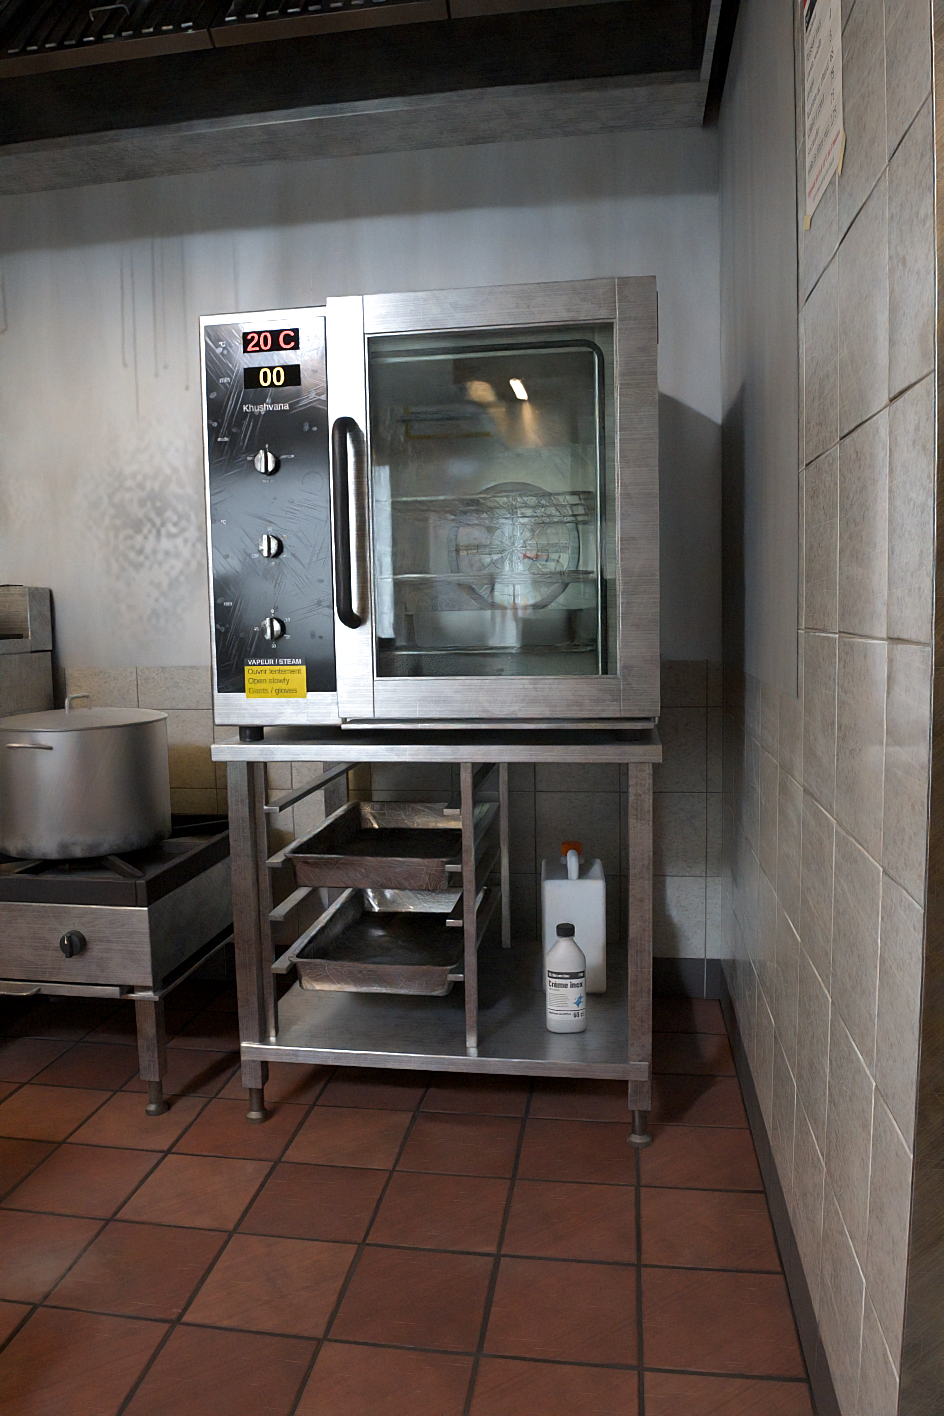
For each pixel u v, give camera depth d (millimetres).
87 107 2402
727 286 2083
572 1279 1388
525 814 2422
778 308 1416
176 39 1884
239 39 1877
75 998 2470
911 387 782
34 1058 2128
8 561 2567
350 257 2356
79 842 1963
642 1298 1344
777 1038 1484
